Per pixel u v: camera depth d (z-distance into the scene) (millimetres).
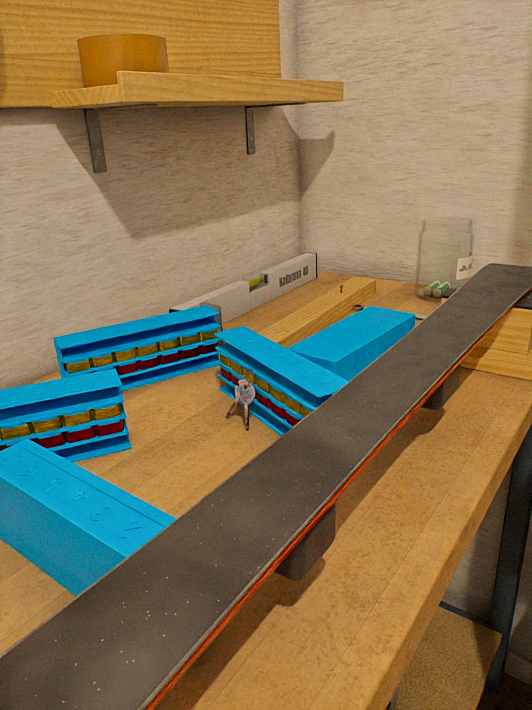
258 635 348
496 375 671
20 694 222
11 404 499
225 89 710
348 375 661
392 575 388
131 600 264
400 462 513
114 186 772
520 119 886
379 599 369
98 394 548
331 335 708
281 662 330
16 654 240
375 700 316
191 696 313
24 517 393
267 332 774
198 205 916
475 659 1103
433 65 931
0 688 225
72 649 241
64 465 404
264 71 961
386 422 407
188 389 674
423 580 383
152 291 868
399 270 1091
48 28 634
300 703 306
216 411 620
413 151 998
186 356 709
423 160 993
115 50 603
